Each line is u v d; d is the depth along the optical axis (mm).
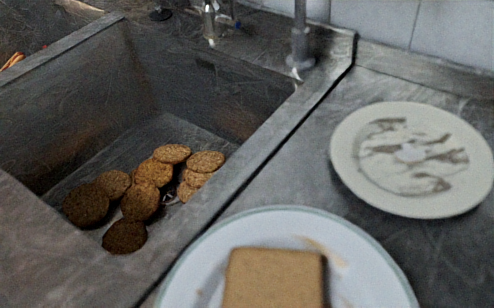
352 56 683
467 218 458
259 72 728
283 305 384
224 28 797
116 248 781
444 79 604
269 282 401
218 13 759
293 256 417
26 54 1280
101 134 973
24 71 768
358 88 642
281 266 411
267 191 509
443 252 431
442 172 501
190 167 890
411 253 433
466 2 531
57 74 818
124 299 424
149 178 886
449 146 529
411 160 513
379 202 462
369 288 394
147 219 823
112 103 963
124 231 803
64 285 446
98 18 971
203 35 800
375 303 384
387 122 566
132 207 841
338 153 522
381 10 612
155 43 885
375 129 562
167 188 889
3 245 491
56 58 805
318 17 693
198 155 932
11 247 488
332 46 693
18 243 491
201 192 523
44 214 519
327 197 495
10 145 796
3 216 523
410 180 497
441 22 568
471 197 457
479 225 450
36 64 783
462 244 436
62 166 917
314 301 385
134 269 452
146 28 868
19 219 517
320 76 680
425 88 628
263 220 457
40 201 535
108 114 966
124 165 953
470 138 522
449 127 541
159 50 895
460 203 452
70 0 999
